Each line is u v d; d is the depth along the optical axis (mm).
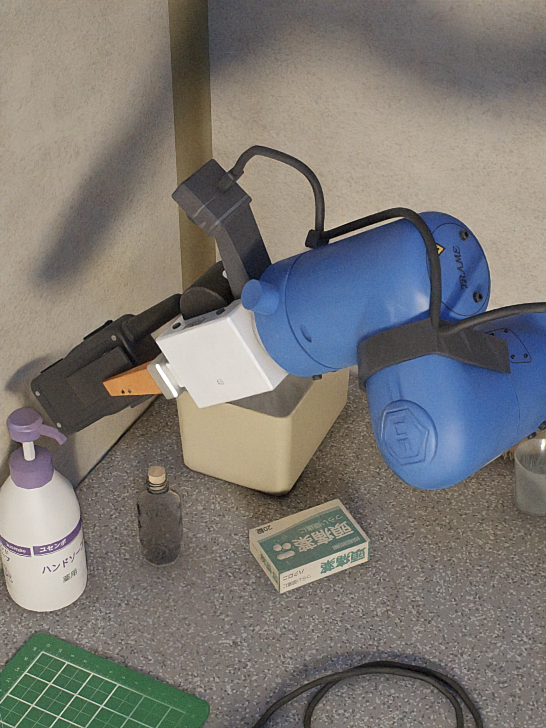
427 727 1195
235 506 1397
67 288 1305
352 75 1355
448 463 814
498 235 1379
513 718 1202
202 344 931
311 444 1429
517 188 1340
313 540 1326
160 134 1377
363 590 1313
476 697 1219
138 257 1408
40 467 1216
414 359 816
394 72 1333
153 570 1332
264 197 1486
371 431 1482
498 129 1315
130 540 1362
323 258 866
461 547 1354
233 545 1357
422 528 1374
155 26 1311
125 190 1348
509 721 1199
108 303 1380
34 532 1232
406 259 812
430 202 1394
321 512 1354
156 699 1214
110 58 1259
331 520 1346
